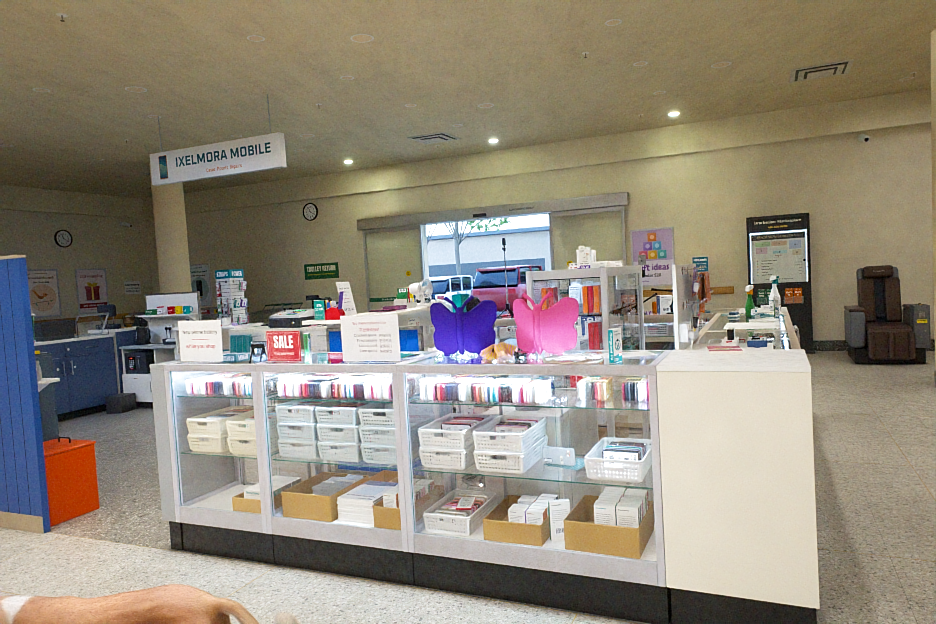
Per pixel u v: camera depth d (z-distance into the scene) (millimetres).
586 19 5508
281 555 3252
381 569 3021
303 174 12400
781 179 9532
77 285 13156
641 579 2508
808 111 9214
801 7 5554
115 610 1800
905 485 3891
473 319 3024
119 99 7040
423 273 11875
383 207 12207
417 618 2675
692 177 10010
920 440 4787
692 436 2394
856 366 8030
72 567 3400
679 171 10079
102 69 6088
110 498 4505
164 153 7736
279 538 3250
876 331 7987
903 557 2986
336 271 12719
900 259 9029
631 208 10405
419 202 11900
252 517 3266
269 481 3213
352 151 10474
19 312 3859
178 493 3461
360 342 3023
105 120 7853
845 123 9049
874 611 2553
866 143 9089
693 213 10041
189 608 1798
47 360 4454
